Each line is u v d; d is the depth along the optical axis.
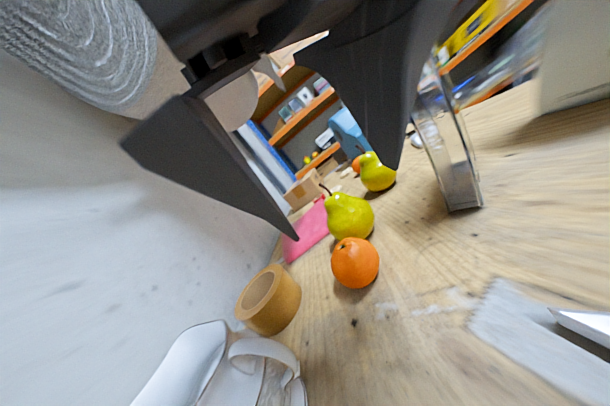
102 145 0.201
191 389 0.086
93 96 0.162
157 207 0.247
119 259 0.153
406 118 0.061
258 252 0.427
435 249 0.125
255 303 0.239
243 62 0.061
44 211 0.132
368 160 0.270
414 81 0.050
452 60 0.819
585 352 0.058
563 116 0.137
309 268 0.258
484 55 1.098
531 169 0.112
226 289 0.277
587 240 0.075
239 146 0.792
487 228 0.098
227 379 0.063
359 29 0.050
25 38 0.151
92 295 0.123
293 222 0.557
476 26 0.799
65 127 0.182
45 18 0.140
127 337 0.124
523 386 0.057
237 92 0.324
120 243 0.163
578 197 0.088
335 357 0.110
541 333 0.062
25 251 0.118
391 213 0.219
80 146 0.180
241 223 0.440
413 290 0.113
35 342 0.104
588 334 0.058
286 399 0.075
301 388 0.097
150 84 0.149
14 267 0.113
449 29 1.063
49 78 0.162
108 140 0.212
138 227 0.197
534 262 0.075
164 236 0.232
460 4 1.027
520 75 0.766
